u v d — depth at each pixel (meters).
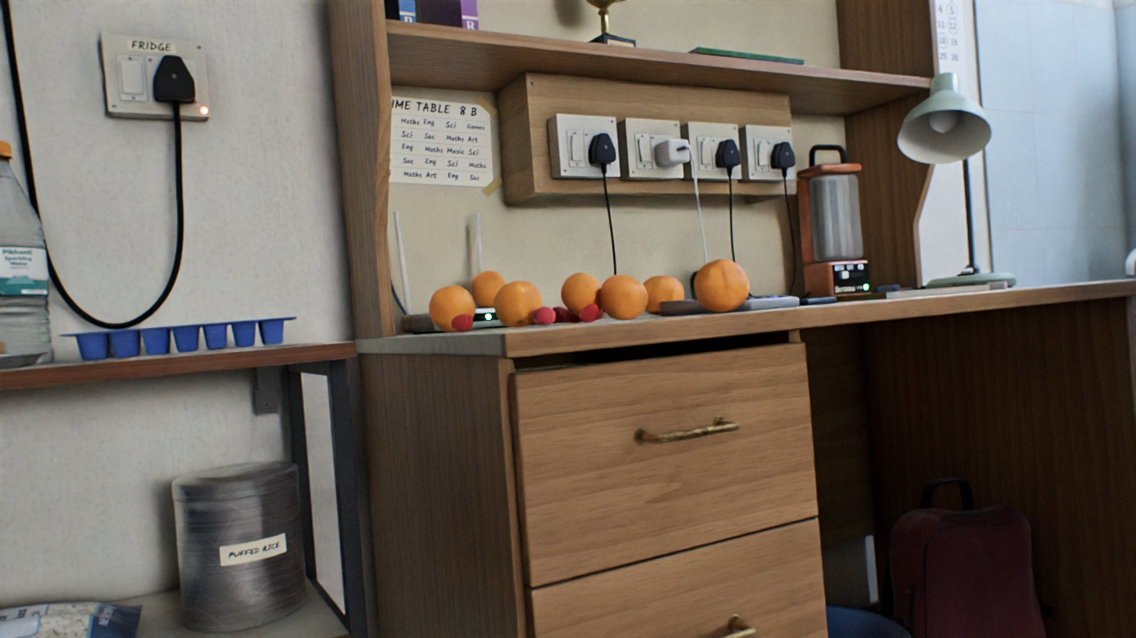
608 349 1.293
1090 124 2.199
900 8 1.598
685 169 1.368
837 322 0.932
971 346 1.510
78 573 1.064
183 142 1.138
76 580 1.063
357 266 1.181
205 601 0.923
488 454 0.797
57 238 1.063
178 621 0.973
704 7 1.566
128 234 1.102
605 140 1.244
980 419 1.505
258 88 1.187
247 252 1.173
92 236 1.082
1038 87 2.092
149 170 1.116
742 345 1.008
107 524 1.081
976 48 1.986
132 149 1.107
